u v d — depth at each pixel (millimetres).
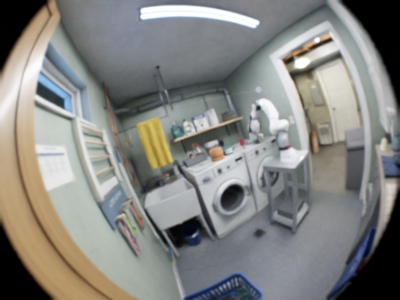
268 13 629
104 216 487
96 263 232
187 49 1169
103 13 332
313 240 675
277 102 1593
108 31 516
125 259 426
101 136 846
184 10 589
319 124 2360
